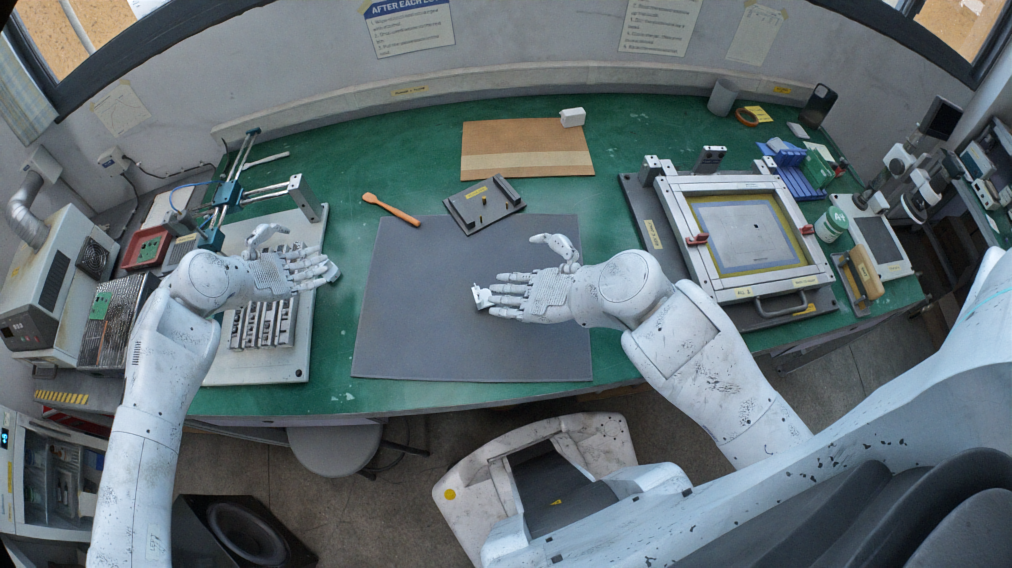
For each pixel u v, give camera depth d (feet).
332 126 2.949
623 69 2.831
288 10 1.969
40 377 1.592
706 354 0.990
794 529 0.210
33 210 2.261
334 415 1.846
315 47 2.312
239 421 2.098
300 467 3.829
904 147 1.833
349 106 2.788
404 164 2.671
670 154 2.729
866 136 3.682
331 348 2.003
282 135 2.978
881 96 2.991
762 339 2.003
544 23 2.489
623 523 0.575
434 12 2.283
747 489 0.340
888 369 4.212
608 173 2.611
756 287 1.899
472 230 2.333
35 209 2.272
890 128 3.485
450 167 2.643
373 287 2.173
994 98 2.048
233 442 3.901
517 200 2.385
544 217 2.403
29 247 1.588
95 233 2.139
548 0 2.309
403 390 1.899
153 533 0.592
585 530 0.711
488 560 0.837
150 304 0.921
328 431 2.681
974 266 3.617
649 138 2.813
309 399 1.859
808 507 0.230
